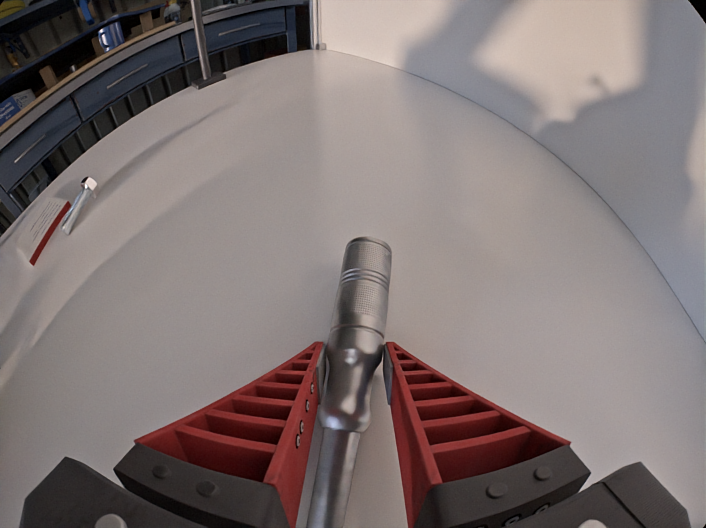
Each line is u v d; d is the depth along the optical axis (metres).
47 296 0.153
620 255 0.190
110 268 0.173
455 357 0.145
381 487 0.108
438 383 0.088
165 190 0.220
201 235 0.189
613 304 0.159
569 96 0.202
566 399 0.124
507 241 0.190
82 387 0.117
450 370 0.141
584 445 0.102
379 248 0.151
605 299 0.162
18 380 0.100
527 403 0.127
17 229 0.218
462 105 0.325
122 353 0.137
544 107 0.247
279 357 0.145
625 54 0.098
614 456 0.089
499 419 0.063
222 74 0.391
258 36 0.702
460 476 0.054
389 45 0.379
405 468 0.065
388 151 0.243
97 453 0.094
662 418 0.090
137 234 0.191
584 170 0.247
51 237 0.197
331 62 0.422
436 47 0.316
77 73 0.342
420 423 0.065
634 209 0.196
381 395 0.135
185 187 0.220
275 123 0.275
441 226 0.195
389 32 0.355
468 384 0.136
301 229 0.191
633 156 0.163
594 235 0.202
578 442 0.105
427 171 0.229
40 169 0.637
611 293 0.165
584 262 0.182
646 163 0.150
